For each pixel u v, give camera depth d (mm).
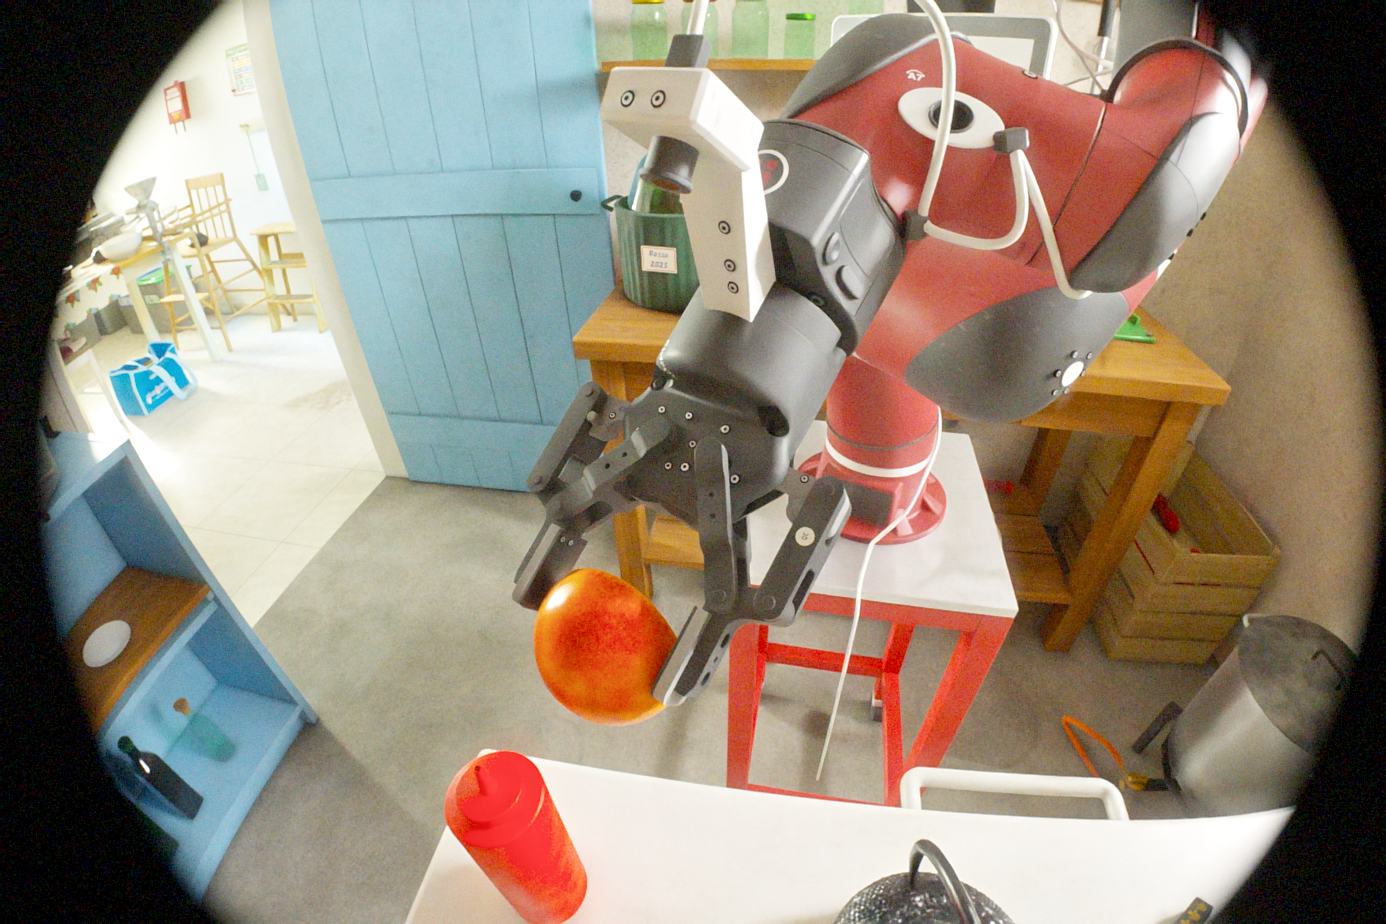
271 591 1721
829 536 227
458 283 1659
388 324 1774
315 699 1424
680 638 218
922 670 1506
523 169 1441
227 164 3100
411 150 1446
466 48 1285
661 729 1384
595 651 219
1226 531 1438
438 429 1980
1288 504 1271
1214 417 1591
